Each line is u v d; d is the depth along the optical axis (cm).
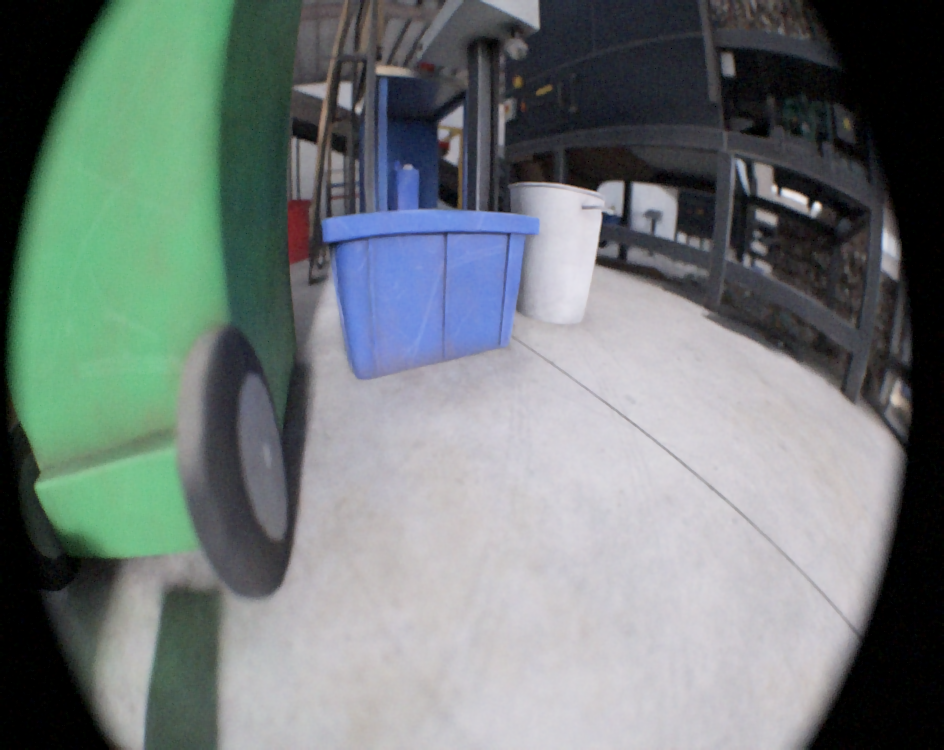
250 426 15.2
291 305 46.3
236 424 13.0
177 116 7.7
